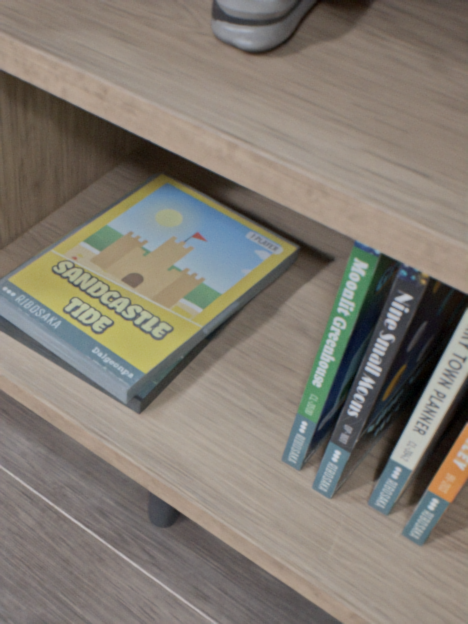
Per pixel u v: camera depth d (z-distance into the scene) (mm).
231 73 377
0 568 644
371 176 333
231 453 548
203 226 636
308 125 354
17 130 601
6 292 596
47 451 708
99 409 570
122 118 380
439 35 395
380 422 510
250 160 348
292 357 596
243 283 600
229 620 618
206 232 632
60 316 582
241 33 375
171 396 576
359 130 351
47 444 713
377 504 517
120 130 701
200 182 713
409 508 522
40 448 710
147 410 569
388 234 326
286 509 523
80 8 412
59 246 624
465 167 336
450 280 321
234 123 355
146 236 630
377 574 496
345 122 355
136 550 653
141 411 569
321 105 362
